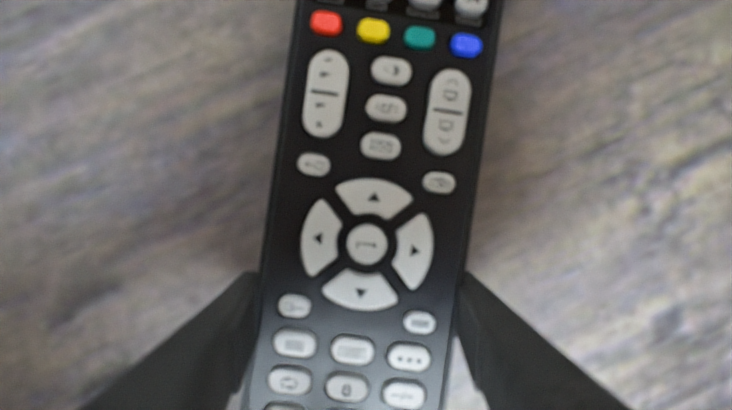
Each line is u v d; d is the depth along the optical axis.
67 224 0.135
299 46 0.116
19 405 0.135
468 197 0.119
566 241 0.142
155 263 0.136
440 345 0.120
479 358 0.101
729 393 0.146
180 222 0.136
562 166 0.142
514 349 0.090
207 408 0.084
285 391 0.117
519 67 0.140
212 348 0.090
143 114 0.135
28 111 0.133
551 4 0.141
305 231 0.116
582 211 0.142
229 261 0.137
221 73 0.136
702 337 0.145
